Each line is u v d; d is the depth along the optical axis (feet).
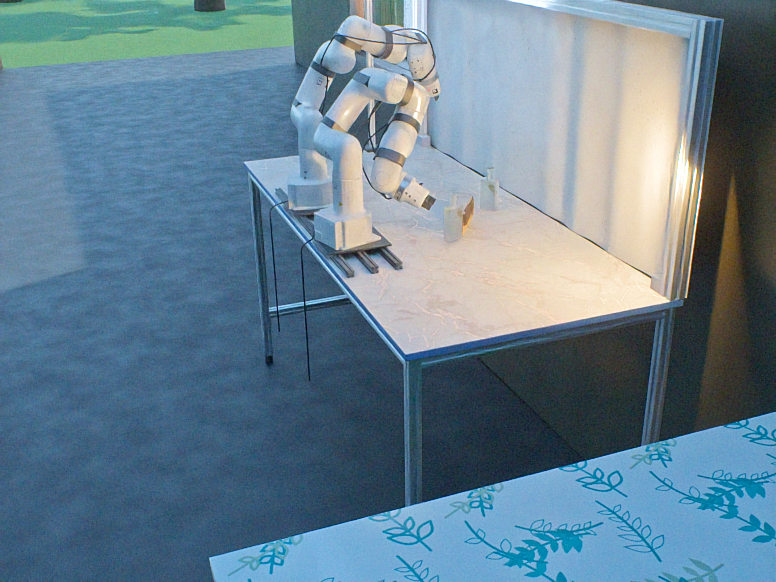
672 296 6.688
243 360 11.501
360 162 7.467
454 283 7.079
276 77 29.185
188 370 11.284
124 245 15.370
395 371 11.166
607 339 8.529
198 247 15.220
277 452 9.593
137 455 9.588
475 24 9.322
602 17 6.910
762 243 6.418
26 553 8.185
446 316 6.533
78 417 10.310
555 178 8.296
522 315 6.526
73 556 8.136
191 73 30.112
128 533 8.416
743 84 6.325
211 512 8.681
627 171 7.177
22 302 13.275
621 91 7.078
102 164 20.053
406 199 7.724
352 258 7.601
